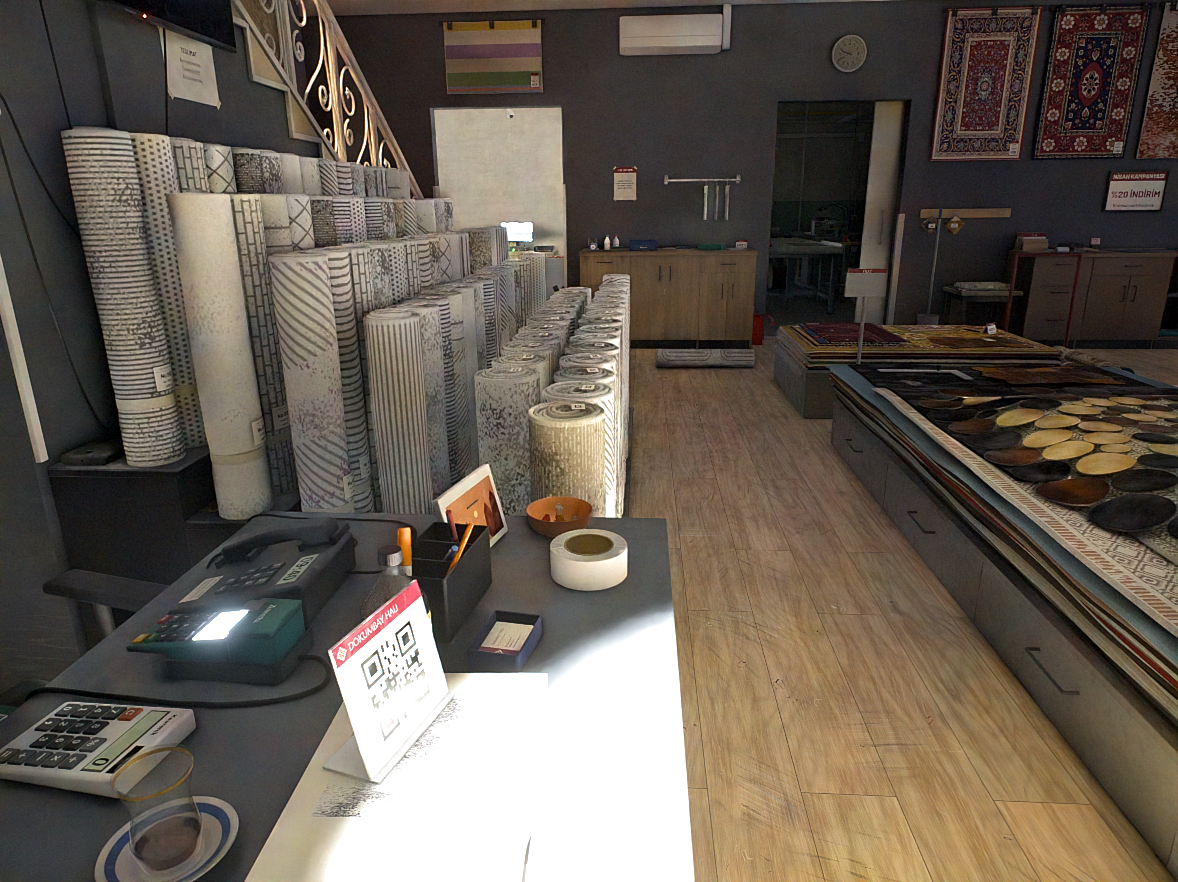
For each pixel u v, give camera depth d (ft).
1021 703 6.707
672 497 11.510
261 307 6.398
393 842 2.013
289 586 3.333
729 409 16.415
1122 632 5.311
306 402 5.984
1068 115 22.236
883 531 10.245
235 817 2.270
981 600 7.729
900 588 8.728
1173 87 21.833
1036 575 6.668
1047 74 21.964
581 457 4.710
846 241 33.175
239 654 2.975
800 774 5.899
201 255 5.696
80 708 2.774
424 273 8.699
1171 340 22.521
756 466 12.833
